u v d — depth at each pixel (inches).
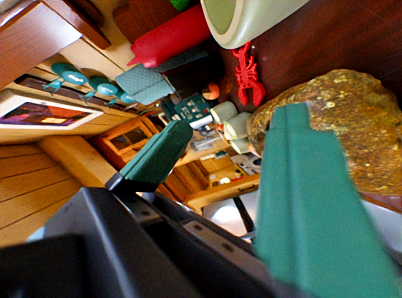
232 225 32.50
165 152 2.90
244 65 6.43
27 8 6.34
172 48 7.81
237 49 6.53
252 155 109.26
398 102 2.77
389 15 2.23
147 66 8.60
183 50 8.35
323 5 2.86
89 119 20.43
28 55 8.35
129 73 10.36
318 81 2.90
